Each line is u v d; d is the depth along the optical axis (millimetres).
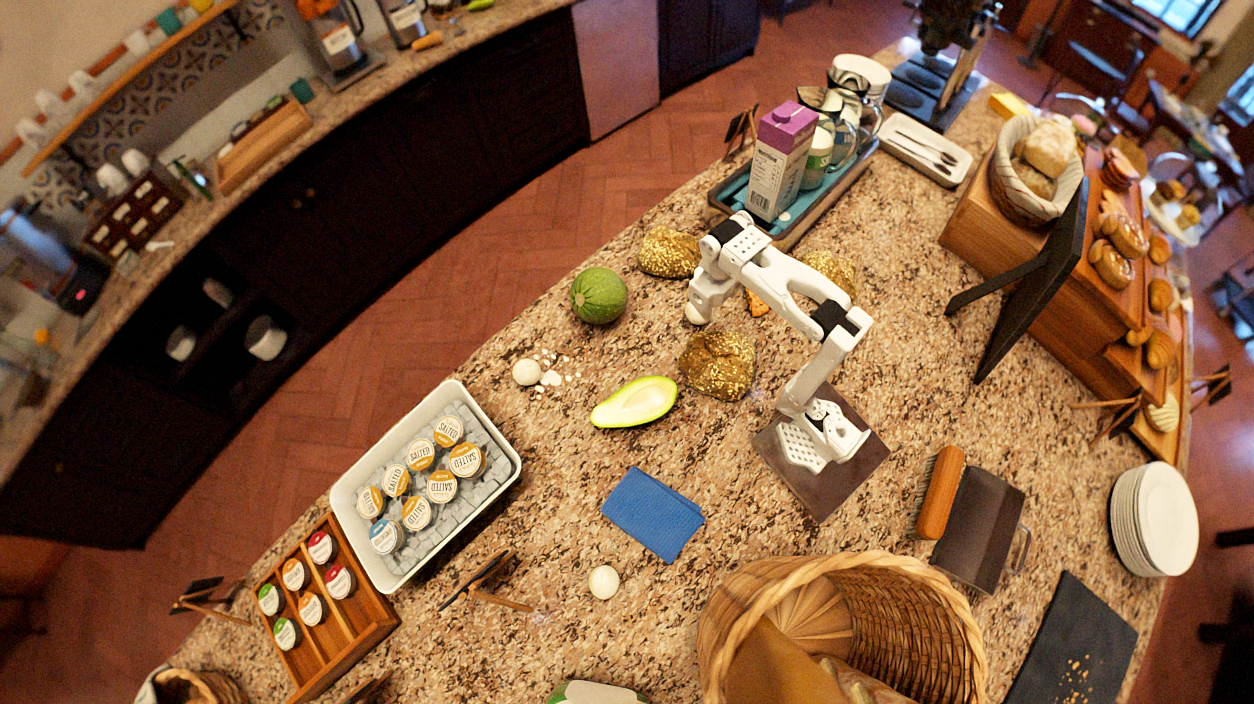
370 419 1576
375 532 458
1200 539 983
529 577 498
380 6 1165
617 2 1705
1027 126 645
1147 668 799
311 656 417
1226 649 697
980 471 512
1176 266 690
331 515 513
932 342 630
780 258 404
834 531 507
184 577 1182
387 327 1793
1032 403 563
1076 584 404
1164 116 1594
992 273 670
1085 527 450
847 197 795
